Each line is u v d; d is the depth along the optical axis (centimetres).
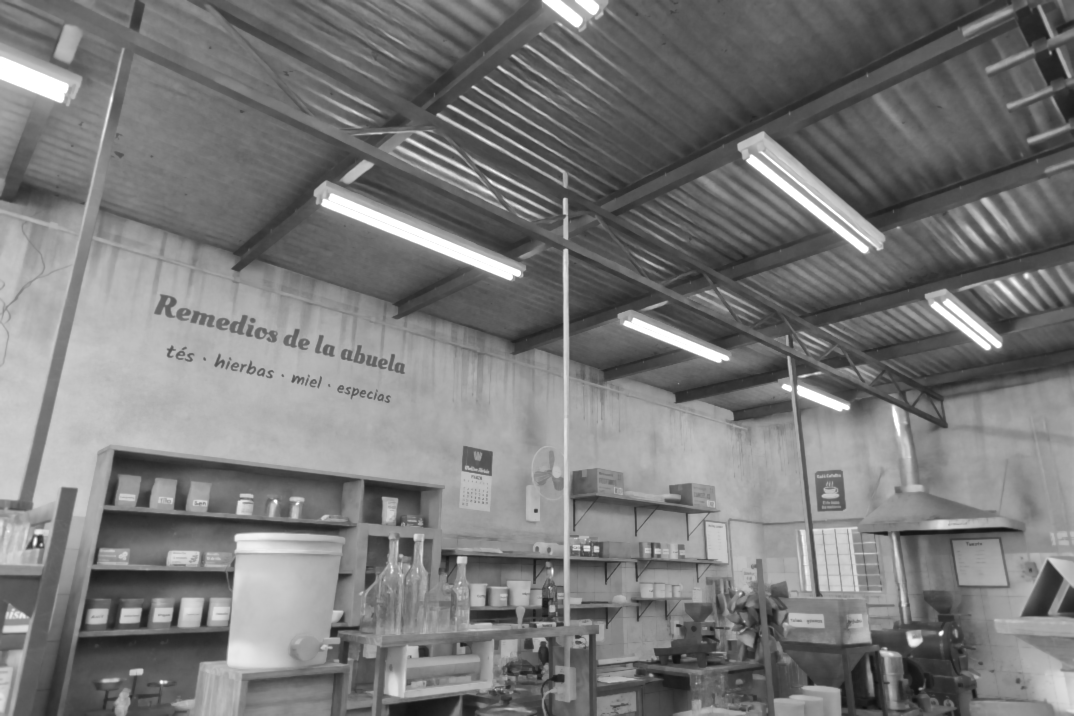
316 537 195.3
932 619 618.0
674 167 313.3
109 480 331.9
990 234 373.3
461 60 250.3
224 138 299.0
